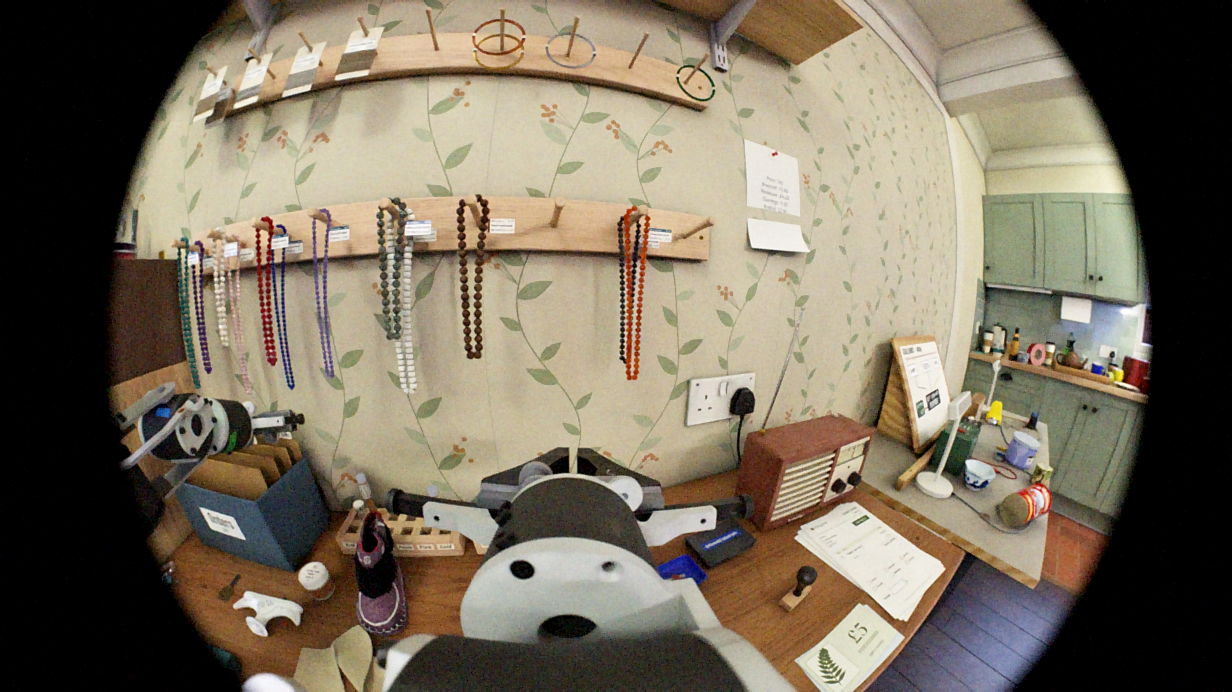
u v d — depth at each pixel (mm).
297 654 93
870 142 585
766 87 448
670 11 358
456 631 206
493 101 316
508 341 388
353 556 254
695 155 427
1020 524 220
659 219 410
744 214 476
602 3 321
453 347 364
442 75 281
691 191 436
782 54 426
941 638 414
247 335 238
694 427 518
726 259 479
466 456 392
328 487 315
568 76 332
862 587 245
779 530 385
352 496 332
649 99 385
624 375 454
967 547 265
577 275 404
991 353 1284
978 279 1237
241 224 198
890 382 711
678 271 453
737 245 481
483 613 50
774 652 194
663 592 58
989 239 1234
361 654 132
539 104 338
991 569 552
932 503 394
